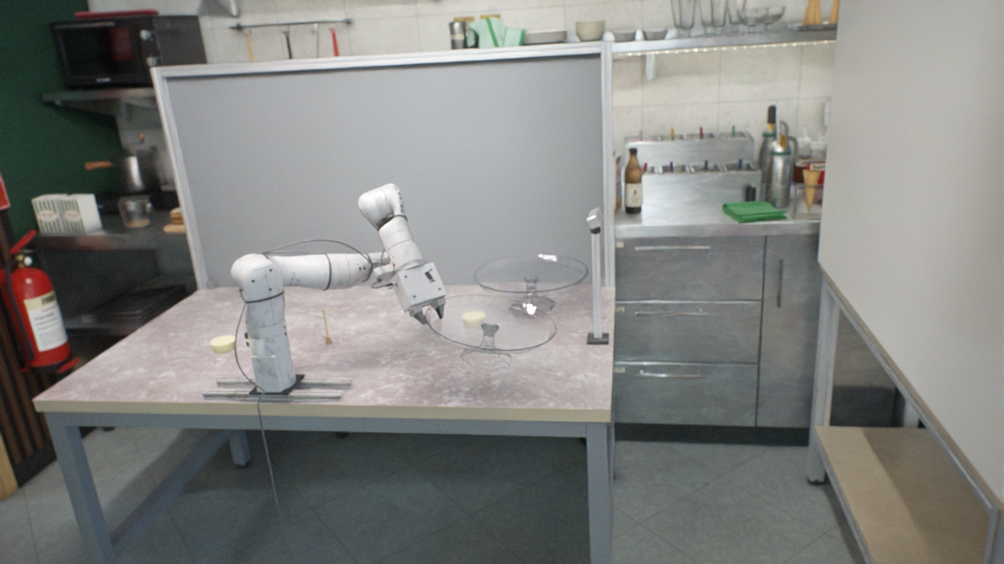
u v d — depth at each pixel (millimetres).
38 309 2757
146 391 1947
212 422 1898
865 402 2599
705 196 2704
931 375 1491
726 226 2445
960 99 1354
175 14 3214
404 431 1822
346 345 2142
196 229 2628
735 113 2995
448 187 2450
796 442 2834
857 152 1954
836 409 2625
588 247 2449
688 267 2533
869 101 1856
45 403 1942
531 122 2338
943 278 1430
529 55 2241
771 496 2538
